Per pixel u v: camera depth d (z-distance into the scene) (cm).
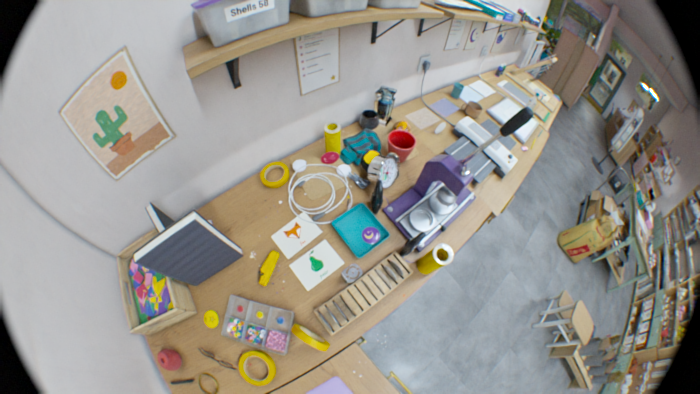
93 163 32.3
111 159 36.8
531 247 155.7
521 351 110.4
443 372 110.7
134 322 41.8
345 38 60.9
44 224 17.5
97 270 40.2
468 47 102.7
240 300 58.0
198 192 69.7
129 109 33.8
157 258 38.8
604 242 104.8
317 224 71.6
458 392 101.1
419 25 71.9
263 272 61.1
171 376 40.7
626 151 190.4
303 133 84.2
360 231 70.3
